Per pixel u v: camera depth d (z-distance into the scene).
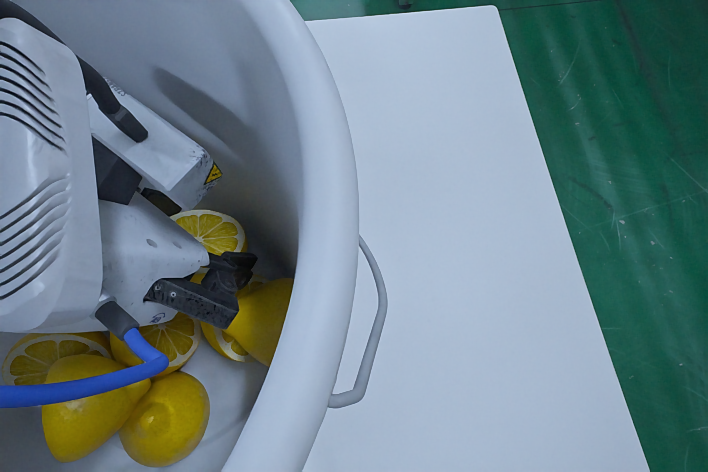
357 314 0.380
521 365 0.364
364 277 0.392
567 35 1.479
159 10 0.191
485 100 0.467
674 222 1.221
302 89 0.127
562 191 1.256
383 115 0.459
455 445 0.341
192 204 0.200
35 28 0.137
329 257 0.107
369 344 0.133
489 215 0.416
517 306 0.383
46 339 0.303
